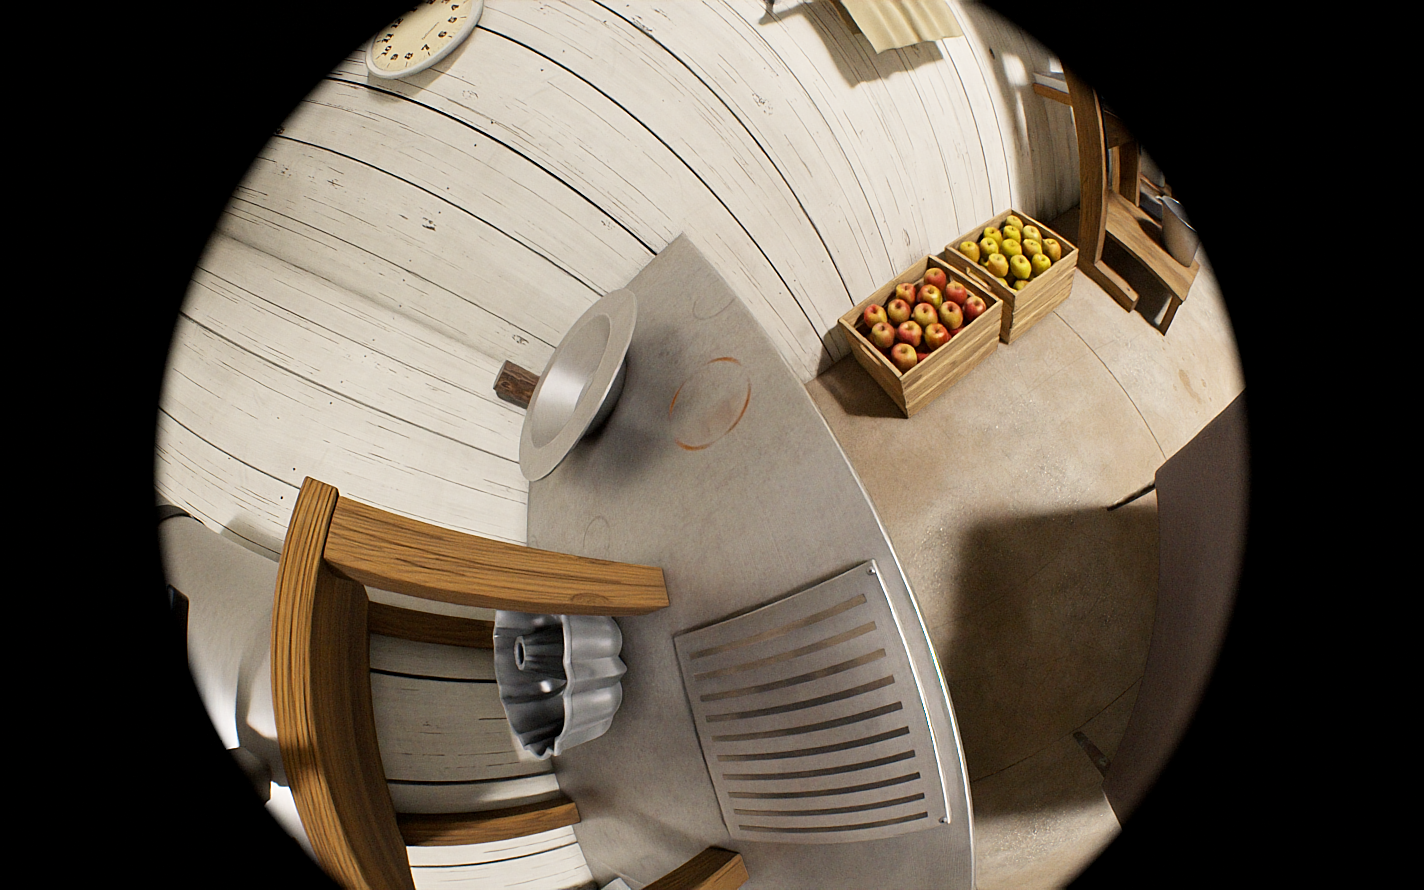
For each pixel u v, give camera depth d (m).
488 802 0.226
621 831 0.230
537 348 0.771
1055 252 0.378
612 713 0.261
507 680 0.339
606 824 0.247
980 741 0.419
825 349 1.036
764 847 0.144
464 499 0.519
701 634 0.251
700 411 0.358
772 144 0.439
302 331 0.238
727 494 0.299
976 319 0.572
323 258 0.238
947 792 0.091
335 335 0.325
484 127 0.249
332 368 0.316
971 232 0.589
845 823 0.116
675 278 0.516
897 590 0.181
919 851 0.074
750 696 0.205
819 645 0.189
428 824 0.111
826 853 0.114
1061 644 0.372
